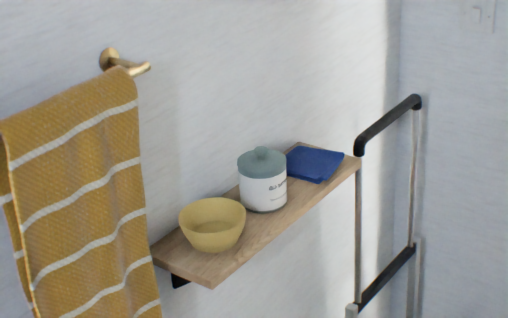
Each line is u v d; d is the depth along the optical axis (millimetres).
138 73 1143
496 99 1912
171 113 1345
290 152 1640
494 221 2062
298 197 1503
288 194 1515
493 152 1978
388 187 2174
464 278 2200
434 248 2219
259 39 1502
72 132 1046
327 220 1922
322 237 1923
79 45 1141
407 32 1982
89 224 1116
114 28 1189
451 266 2210
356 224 1743
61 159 1040
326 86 1756
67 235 1083
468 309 2237
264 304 1771
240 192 1472
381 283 1923
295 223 1795
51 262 1082
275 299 1807
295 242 1817
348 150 1921
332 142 1844
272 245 1735
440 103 2011
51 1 1081
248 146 1562
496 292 2153
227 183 1534
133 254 1224
